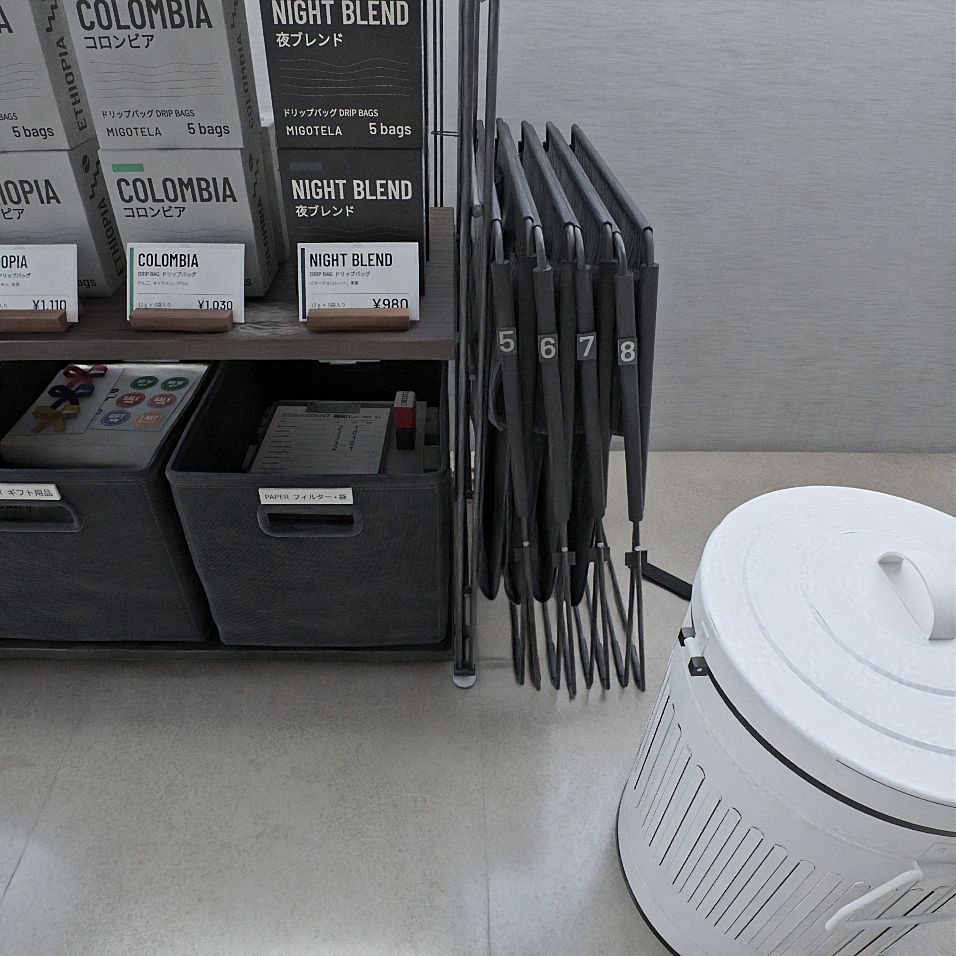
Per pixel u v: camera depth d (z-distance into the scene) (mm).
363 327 536
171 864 634
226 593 707
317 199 537
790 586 439
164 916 598
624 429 552
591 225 524
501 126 705
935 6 773
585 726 765
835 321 1036
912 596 423
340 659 774
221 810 678
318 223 549
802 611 422
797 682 386
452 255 671
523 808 689
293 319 552
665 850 537
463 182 456
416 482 622
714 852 475
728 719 420
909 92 834
